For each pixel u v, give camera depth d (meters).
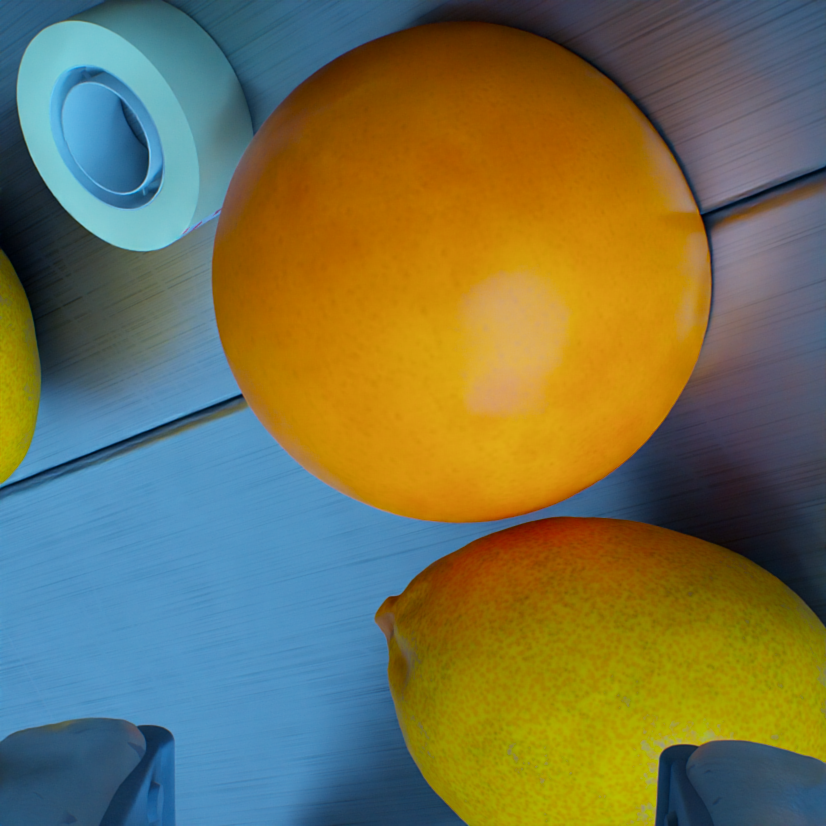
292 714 0.511
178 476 0.490
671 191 0.341
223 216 0.355
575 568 0.348
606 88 0.343
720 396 0.370
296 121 0.342
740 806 0.128
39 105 0.421
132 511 0.510
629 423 0.345
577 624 0.340
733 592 0.348
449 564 0.365
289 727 0.514
